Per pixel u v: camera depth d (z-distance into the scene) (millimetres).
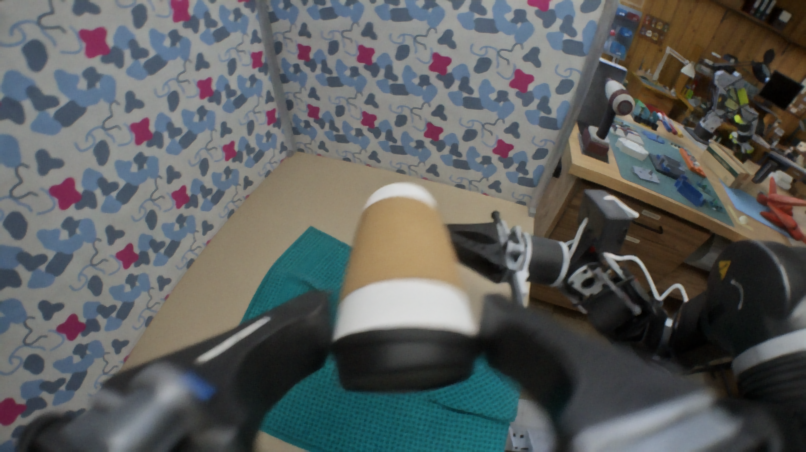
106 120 292
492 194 755
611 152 780
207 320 485
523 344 87
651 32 2128
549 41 431
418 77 575
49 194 231
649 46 2264
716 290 181
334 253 614
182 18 349
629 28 2230
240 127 615
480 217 709
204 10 384
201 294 521
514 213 725
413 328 93
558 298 1228
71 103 230
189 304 501
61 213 253
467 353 100
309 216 684
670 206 659
